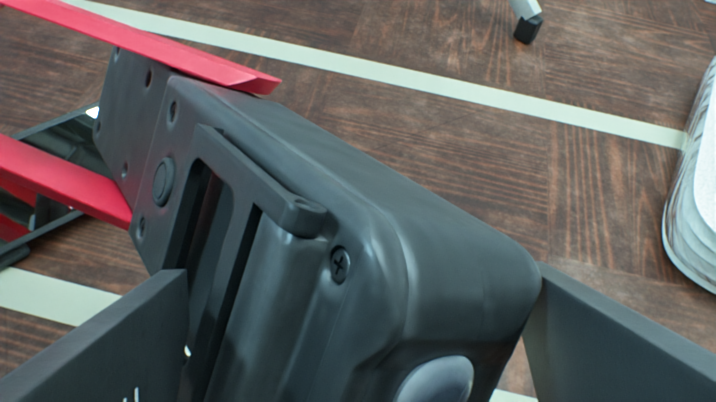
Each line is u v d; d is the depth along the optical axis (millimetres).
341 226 82
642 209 469
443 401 85
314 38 569
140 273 378
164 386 91
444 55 576
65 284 366
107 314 76
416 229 84
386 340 76
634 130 534
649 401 61
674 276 428
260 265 86
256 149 106
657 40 645
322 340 81
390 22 603
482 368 93
